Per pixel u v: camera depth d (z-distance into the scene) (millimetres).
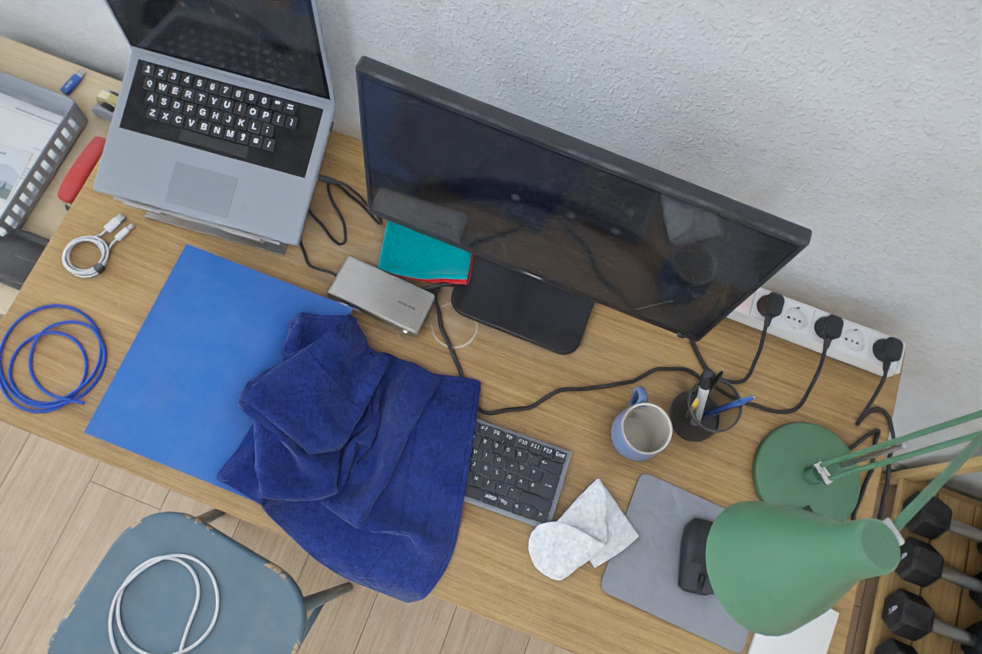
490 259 1074
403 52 1048
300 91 1081
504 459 1095
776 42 789
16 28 1437
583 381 1156
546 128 788
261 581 1312
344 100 1229
